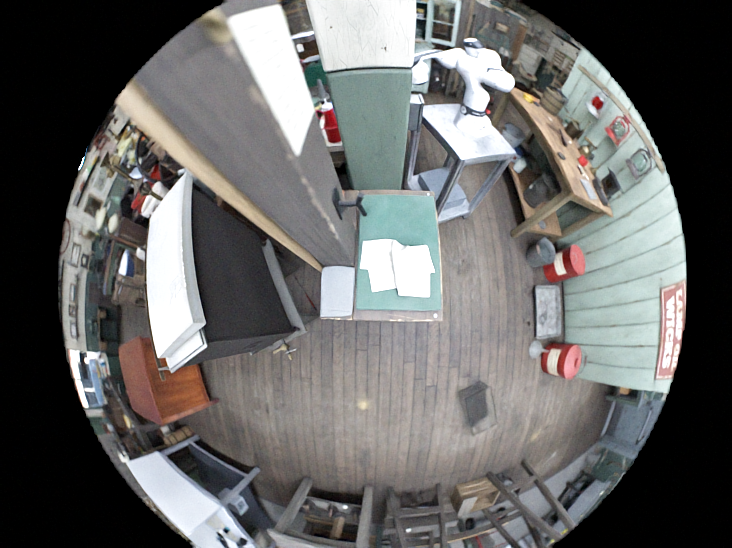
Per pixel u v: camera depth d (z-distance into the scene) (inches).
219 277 20.10
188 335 12.73
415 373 50.06
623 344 18.44
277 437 48.09
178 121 2.10
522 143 51.77
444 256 55.01
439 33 47.90
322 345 52.84
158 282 12.79
